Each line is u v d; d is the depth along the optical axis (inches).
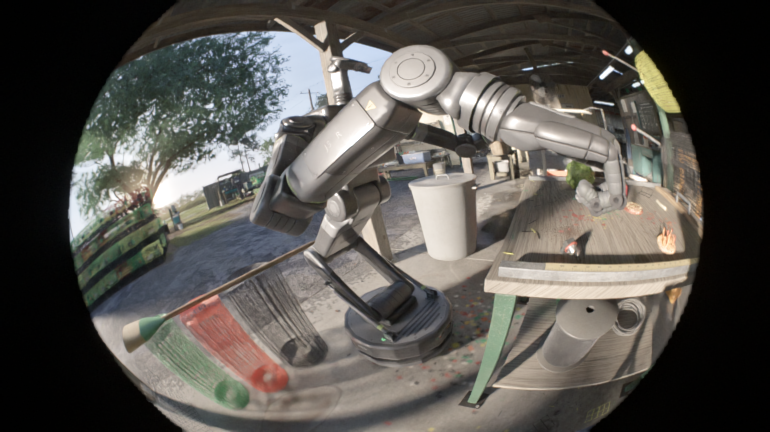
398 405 24.94
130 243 84.95
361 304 36.15
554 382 14.24
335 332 47.92
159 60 52.92
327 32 49.12
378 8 59.52
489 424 15.08
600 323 13.26
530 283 11.52
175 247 160.01
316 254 39.53
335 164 9.07
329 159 9.06
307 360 35.64
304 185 10.25
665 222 7.41
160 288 72.42
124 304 42.75
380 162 30.94
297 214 12.47
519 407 16.38
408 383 30.24
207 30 26.70
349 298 37.12
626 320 14.74
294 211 12.10
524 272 11.98
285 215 12.71
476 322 42.75
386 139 8.57
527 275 11.90
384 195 34.87
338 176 9.93
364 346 33.01
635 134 75.55
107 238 62.09
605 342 14.62
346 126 8.27
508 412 16.32
